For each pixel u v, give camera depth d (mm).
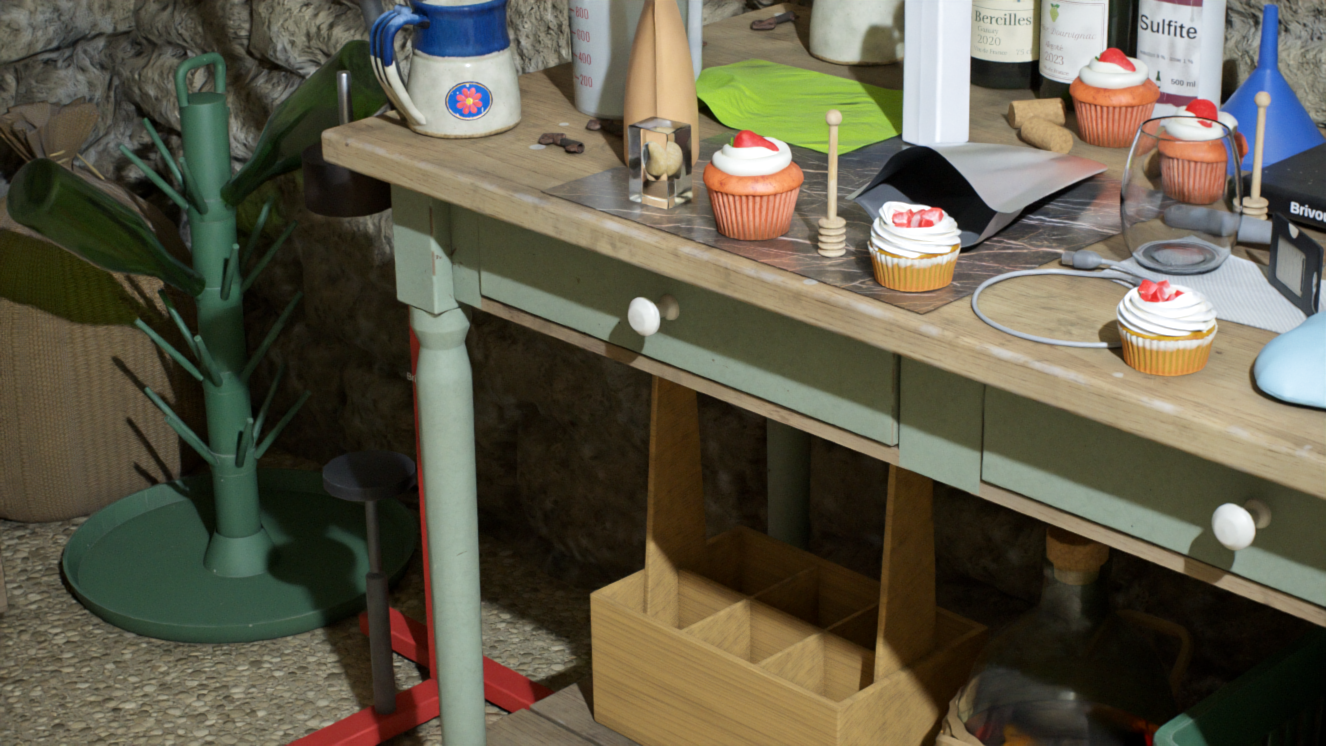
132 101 3607
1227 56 2250
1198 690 2490
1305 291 1766
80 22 3477
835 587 2498
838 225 1884
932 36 2092
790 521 2698
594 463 3079
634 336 2086
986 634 2374
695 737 2398
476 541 2368
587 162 2121
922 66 2109
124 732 2854
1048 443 1794
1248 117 2080
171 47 3519
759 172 1907
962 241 1906
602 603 2442
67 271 3261
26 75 3484
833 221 1888
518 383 3136
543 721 2508
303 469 3502
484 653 3012
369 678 2961
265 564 3206
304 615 3045
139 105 3612
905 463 1908
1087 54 2199
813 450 2788
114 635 3067
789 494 2686
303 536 3296
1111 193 2019
